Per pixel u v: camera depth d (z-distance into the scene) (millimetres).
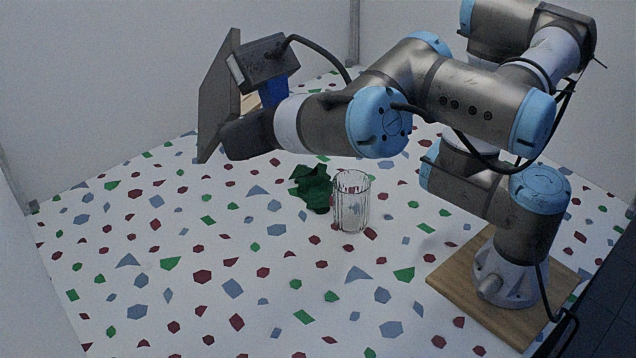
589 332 1501
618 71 792
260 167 1009
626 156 852
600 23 778
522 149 394
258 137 519
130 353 666
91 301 740
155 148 1075
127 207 920
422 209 899
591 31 491
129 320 713
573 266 773
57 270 790
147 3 893
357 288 761
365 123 388
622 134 840
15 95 793
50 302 582
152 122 1041
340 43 1315
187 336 693
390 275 779
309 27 1212
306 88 1269
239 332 700
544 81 421
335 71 1342
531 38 535
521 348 644
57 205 928
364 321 712
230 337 693
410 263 798
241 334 697
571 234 832
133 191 958
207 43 1037
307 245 836
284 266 800
